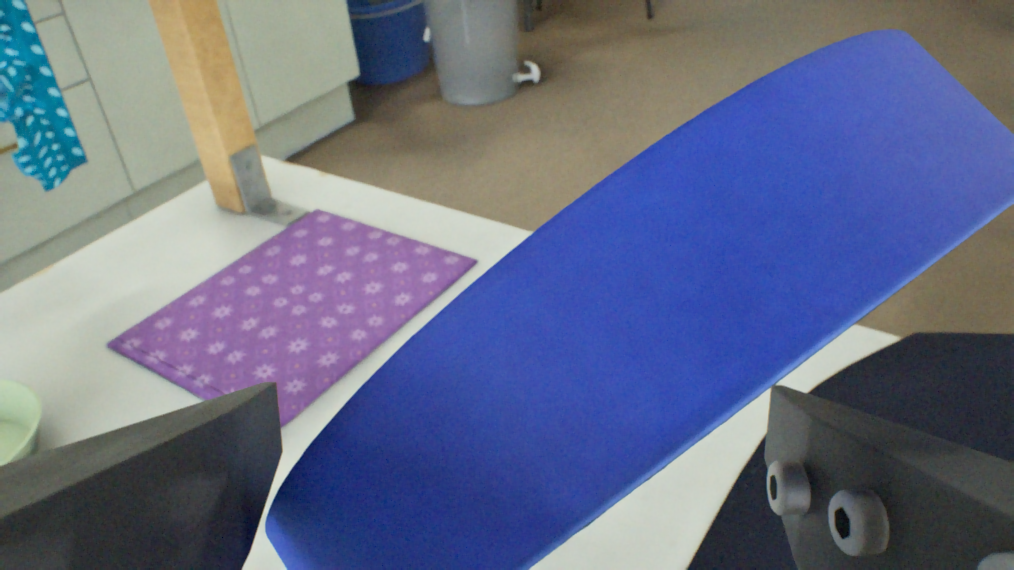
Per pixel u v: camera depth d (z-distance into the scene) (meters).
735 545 0.328
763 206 0.078
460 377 0.081
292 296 0.494
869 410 0.379
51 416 0.430
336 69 2.415
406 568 0.086
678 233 0.078
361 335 0.457
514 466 0.078
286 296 0.494
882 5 3.004
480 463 0.080
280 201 0.592
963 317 1.587
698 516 0.342
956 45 2.647
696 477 0.358
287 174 0.631
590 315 0.077
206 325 0.478
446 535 0.082
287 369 0.439
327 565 0.096
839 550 0.084
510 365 0.079
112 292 0.520
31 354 0.475
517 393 0.078
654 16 3.137
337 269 0.513
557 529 0.077
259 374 0.438
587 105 2.538
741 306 0.075
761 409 0.387
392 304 0.478
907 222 0.079
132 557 0.076
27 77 0.439
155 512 0.079
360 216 0.568
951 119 0.090
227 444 0.092
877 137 0.084
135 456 0.075
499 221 2.032
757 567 0.319
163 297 0.510
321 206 0.585
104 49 1.838
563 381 0.077
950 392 0.384
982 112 0.097
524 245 0.080
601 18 3.175
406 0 2.707
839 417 0.088
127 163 1.962
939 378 0.392
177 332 0.475
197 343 0.465
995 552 0.061
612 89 2.619
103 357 0.466
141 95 1.941
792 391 0.101
